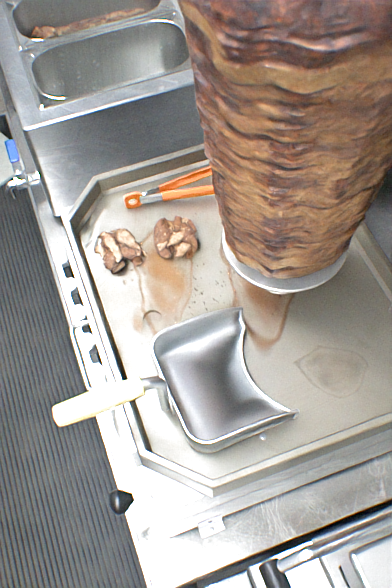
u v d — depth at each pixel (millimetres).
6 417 1856
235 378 923
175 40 1266
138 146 1237
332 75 518
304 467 918
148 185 1127
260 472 827
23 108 1136
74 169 1227
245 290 1005
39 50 1217
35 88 1161
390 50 505
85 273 991
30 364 1943
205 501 875
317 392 911
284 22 483
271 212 712
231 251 921
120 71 1311
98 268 1038
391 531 903
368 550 789
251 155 648
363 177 679
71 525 1690
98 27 1245
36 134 1127
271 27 492
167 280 1020
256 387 912
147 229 1076
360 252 1034
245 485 881
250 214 753
